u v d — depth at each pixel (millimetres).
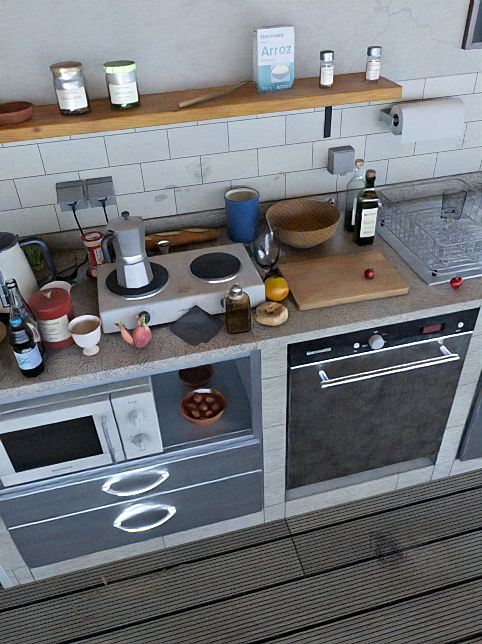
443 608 1709
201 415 1713
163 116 1475
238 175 1855
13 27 1456
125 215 1400
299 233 1689
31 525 1624
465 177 2078
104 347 1415
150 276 1504
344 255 1707
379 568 1823
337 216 1786
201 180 1832
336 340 1503
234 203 1753
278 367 1526
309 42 1668
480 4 1713
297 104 1548
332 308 1516
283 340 1430
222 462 1675
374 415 1749
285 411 1643
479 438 1960
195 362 1436
